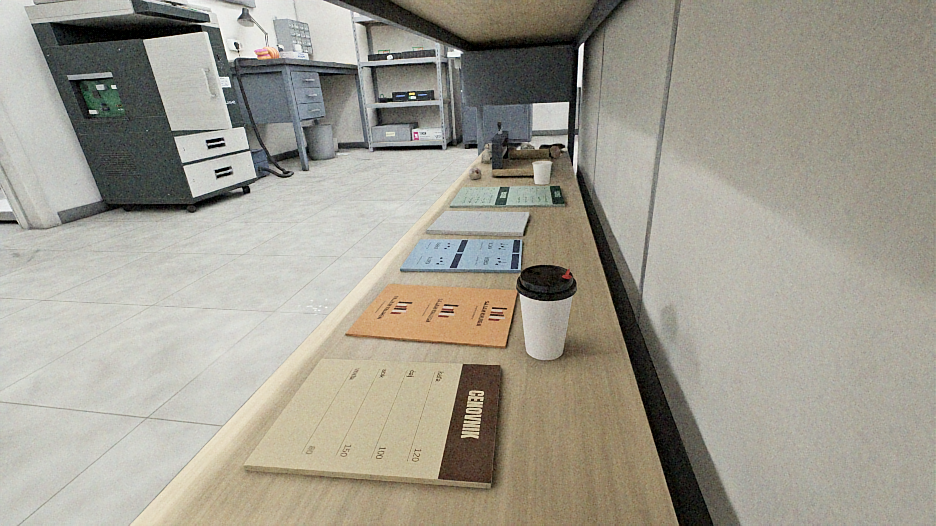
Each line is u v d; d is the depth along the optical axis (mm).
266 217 2299
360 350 715
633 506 430
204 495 467
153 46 2077
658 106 820
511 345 706
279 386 637
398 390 601
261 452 508
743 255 456
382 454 496
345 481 475
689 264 624
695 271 599
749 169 448
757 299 424
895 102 262
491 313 800
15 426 870
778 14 398
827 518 314
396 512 437
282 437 529
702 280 572
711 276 542
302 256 1710
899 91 259
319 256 1700
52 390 976
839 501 302
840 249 307
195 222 2278
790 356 366
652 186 843
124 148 2349
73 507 686
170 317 1280
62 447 809
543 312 620
